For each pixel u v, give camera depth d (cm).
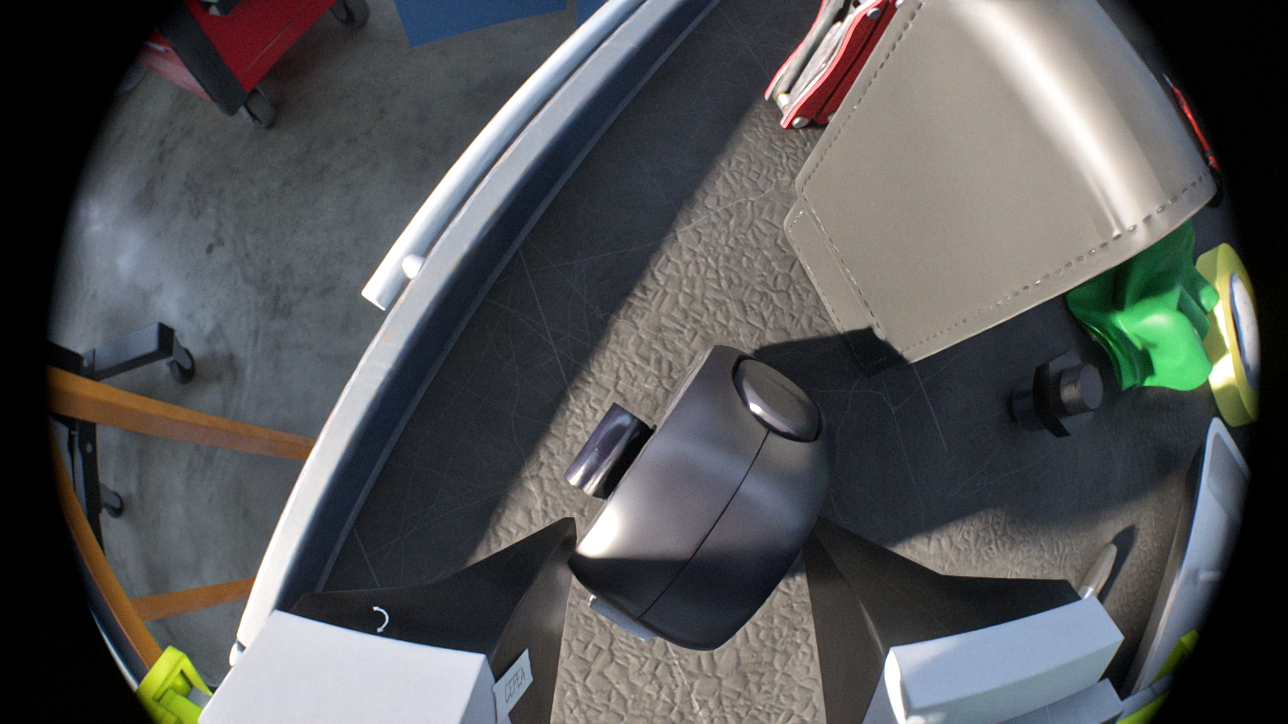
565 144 15.9
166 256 99.9
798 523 9.7
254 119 105.6
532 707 7.9
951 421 16.8
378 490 14.9
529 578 9.0
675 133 17.9
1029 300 8.1
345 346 100.6
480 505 15.2
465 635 6.9
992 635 5.7
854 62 14.9
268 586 11.9
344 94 112.0
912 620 6.7
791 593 15.4
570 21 120.4
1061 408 14.1
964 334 10.3
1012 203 7.5
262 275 101.6
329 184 107.0
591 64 15.8
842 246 13.4
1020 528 16.3
